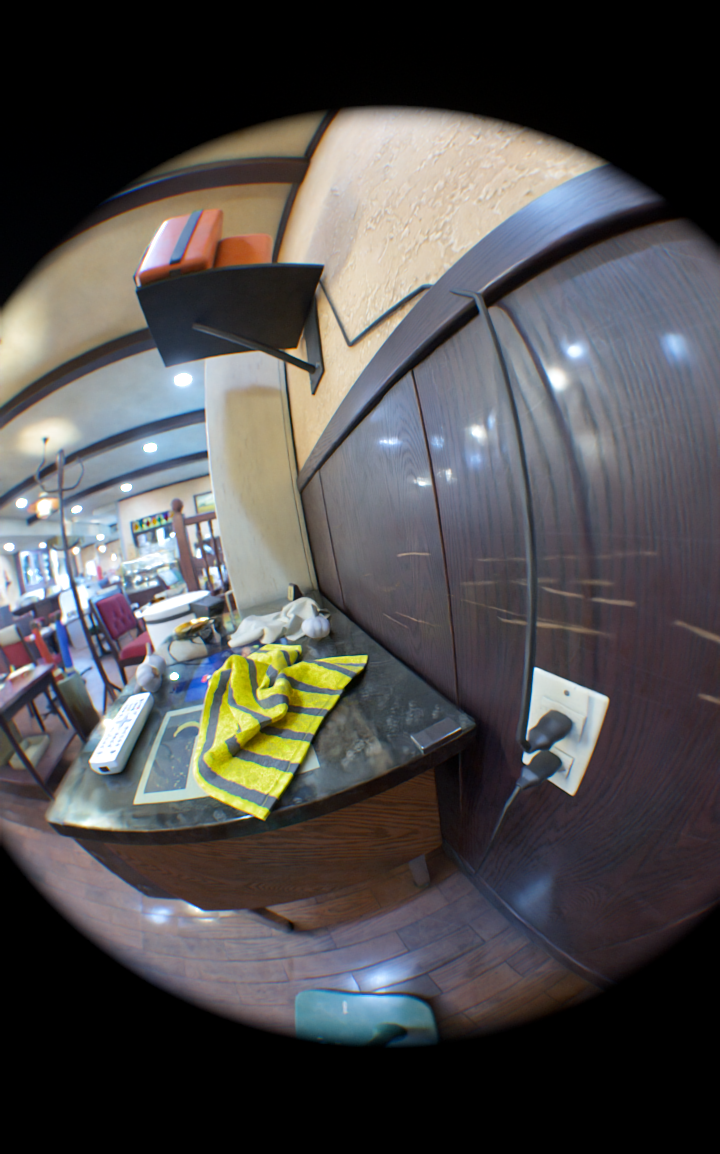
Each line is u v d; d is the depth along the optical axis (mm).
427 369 217
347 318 334
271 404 863
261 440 872
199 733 263
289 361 493
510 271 92
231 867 181
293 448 996
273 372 839
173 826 133
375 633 546
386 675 390
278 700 291
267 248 299
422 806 289
